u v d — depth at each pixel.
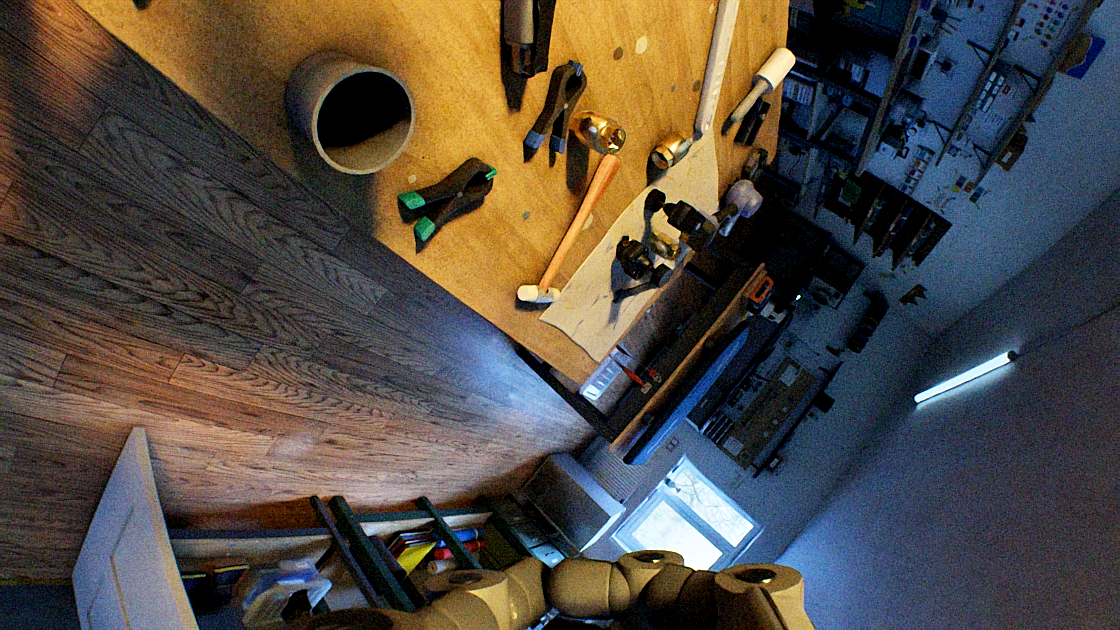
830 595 2.234
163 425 1.087
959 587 1.206
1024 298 2.206
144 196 0.751
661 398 2.276
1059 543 0.855
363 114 0.334
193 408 1.156
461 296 0.599
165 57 0.198
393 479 2.353
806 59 2.322
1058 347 1.498
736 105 0.828
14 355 0.616
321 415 1.650
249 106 0.266
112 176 0.666
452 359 2.111
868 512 2.692
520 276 0.671
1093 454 0.918
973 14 1.523
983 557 1.193
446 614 0.064
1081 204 1.711
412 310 1.715
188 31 0.200
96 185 0.644
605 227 0.761
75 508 0.902
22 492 0.725
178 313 0.973
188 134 0.762
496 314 0.685
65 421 0.795
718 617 0.068
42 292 0.631
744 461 4.354
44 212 0.568
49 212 0.578
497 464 3.330
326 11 0.263
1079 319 1.406
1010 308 2.374
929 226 2.892
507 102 0.451
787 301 4.519
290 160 0.319
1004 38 1.369
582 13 0.436
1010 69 1.577
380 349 1.704
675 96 0.663
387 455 2.172
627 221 0.800
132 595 0.798
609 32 0.482
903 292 3.988
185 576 1.069
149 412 1.026
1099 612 0.564
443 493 2.945
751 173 1.045
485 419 2.737
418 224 0.466
